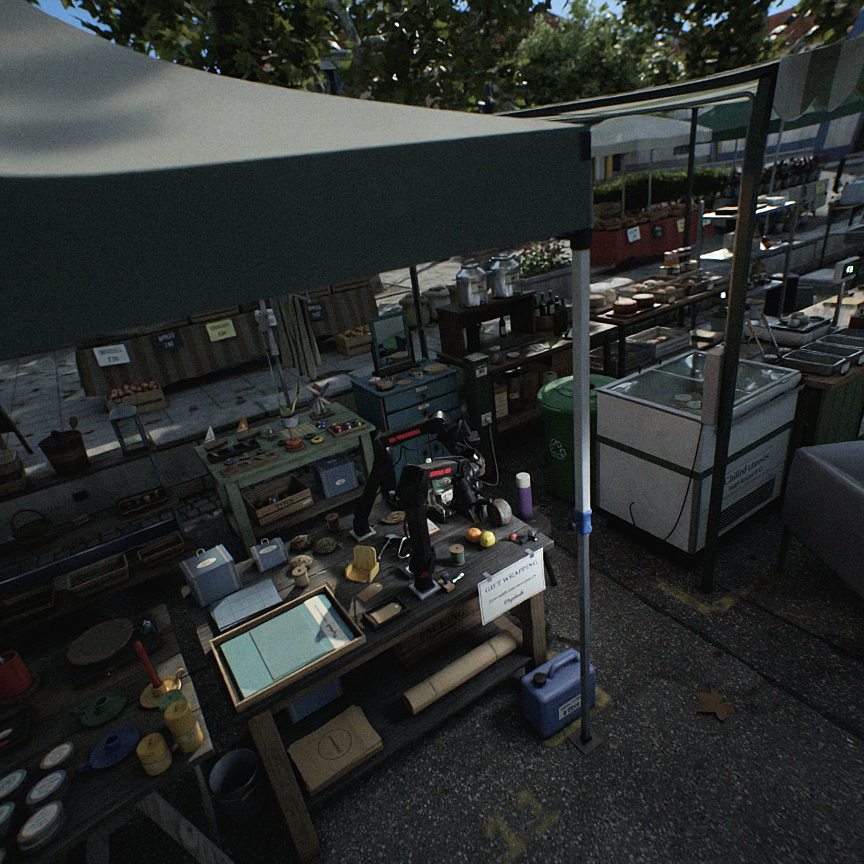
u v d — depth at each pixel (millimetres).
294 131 1105
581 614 1910
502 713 2354
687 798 1971
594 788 2032
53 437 3044
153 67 1350
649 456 2895
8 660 1741
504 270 4213
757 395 2770
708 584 2799
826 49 1921
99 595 2978
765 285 5991
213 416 4544
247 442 3478
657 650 2551
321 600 1905
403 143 1050
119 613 3226
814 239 8398
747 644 2521
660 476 2882
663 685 2383
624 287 5402
